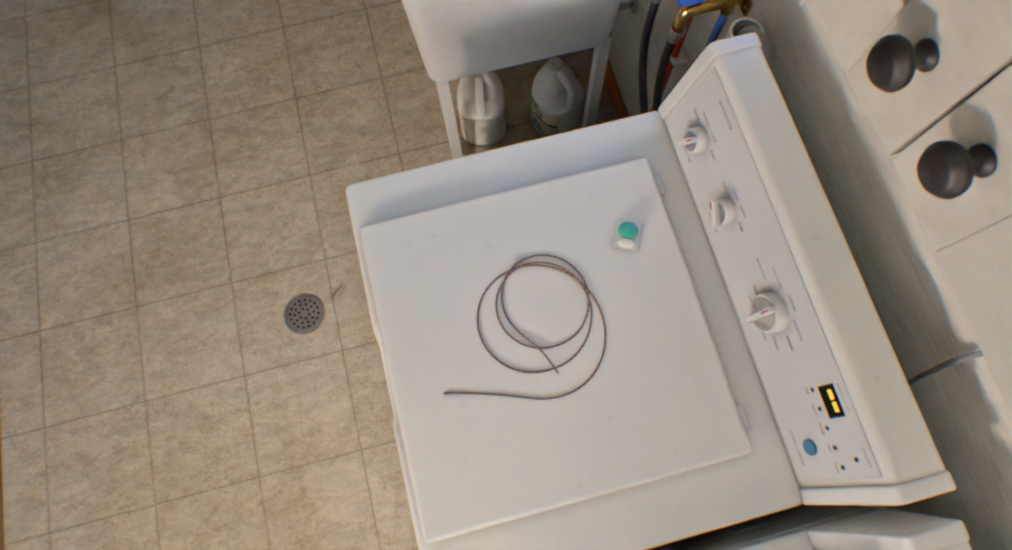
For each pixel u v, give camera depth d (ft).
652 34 5.415
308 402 6.134
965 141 1.190
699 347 3.155
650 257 3.290
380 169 6.823
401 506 5.857
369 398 6.139
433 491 2.977
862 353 2.654
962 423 2.882
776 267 2.933
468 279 3.267
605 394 3.095
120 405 6.145
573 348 3.161
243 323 6.362
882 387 2.614
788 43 3.471
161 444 6.037
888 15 1.301
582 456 3.015
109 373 6.234
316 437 6.040
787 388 3.003
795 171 2.892
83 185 6.814
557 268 3.267
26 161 6.904
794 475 3.057
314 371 6.218
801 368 2.890
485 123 6.417
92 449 6.031
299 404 6.129
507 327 3.194
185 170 6.849
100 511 5.872
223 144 6.932
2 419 6.120
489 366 3.140
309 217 6.676
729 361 3.211
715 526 2.993
